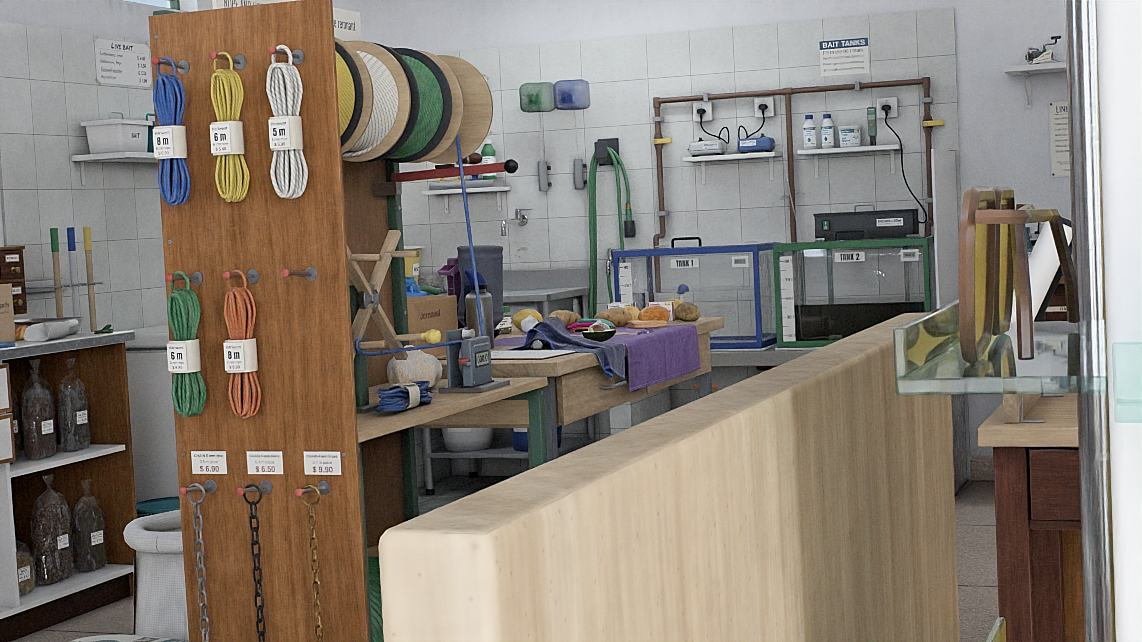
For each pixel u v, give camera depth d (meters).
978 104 7.167
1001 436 2.580
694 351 5.168
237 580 3.195
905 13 7.231
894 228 7.138
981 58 7.149
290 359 3.119
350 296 3.419
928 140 7.190
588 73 7.749
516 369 4.172
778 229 7.495
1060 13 7.024
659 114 7.603
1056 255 2.644
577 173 7.753
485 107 3.900
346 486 3.098
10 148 6.108
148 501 6.205
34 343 5.286
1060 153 7.061
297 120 3.009
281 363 3.126
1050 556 3.092
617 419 7.224
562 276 7.854
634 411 7.246
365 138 3.452
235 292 3.057
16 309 5.787
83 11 6.545
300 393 3.117
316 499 3.122
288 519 3.146
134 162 6.807
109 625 5.370
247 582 3.188
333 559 3.120
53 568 5.524
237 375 3.074
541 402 3.960
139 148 6.513
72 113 6.445
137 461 6.356
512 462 8.029
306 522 3.134
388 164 4.041
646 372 4.747
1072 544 3.164
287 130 2.991
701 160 7.455
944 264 6.839
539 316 5.286
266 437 3.150
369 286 3.401
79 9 6.522
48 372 5.842
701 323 5.290
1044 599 3.101
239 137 3.054
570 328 5.139
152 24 3.167
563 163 7.825
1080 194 1.149
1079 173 1.149
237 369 3.064
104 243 6.610
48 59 6.320
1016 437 2.572
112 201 6.665
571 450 7.555
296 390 3.120
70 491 5.847
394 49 3.724
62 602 5.454
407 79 3.503
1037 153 7.099
